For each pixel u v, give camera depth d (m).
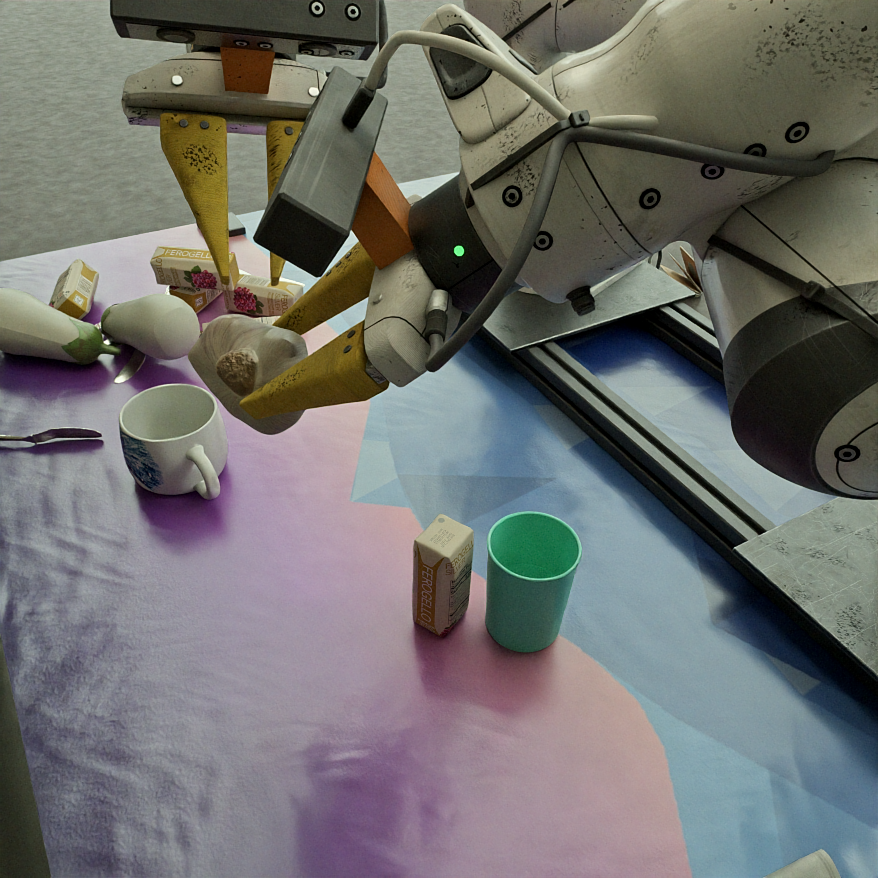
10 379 0.972
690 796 0.605
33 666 0.672
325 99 0.363
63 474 0.849
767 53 0.278
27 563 0.756
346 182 0.333
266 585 0.745
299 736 0.632
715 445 0.919
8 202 3.032
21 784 0.939
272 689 0.663
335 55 0.425
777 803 0.603
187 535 0.789
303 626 0.711
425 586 0.671
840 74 0.277
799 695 0.674
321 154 0.334
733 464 0.895
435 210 0.360
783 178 0.314
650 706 0.662
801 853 0.576
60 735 0.626
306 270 0.325
